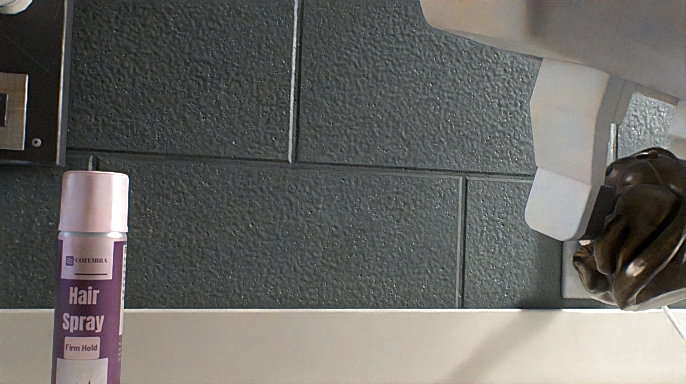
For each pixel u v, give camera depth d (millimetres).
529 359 778
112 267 555
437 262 771
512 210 797
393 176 759
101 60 679
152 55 692
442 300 772
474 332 761
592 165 178
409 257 762
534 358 780
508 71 799
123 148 683
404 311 740
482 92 790
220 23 711
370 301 749
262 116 721
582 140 176
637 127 845
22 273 656
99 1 680
